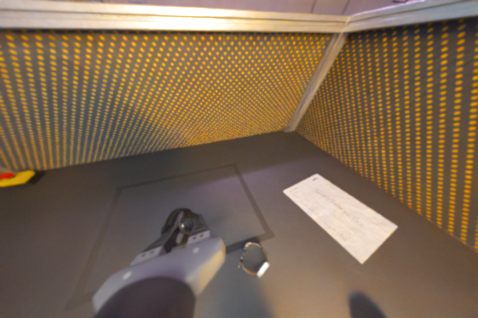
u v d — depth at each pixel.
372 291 0.269
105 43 0.302
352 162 0.535
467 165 0.291
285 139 0.736
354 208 0.410
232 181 0.504
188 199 0.445
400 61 0.330
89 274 0.297
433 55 0.284
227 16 0.298
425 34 0.285
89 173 0.550
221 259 0.107
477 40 0.238
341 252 0.322
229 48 0.376
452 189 0.322
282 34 0.382
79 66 0.323
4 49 0.271
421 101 0.320
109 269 0.303
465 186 0.303
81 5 0.235
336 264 0.304
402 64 0.328
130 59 0.338
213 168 0.561
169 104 0.472
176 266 0.098
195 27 0.299
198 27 0.300
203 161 0.599
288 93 0.579
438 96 0.296
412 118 0.343
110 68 0.342
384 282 0.279
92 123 0.455
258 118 0.667
